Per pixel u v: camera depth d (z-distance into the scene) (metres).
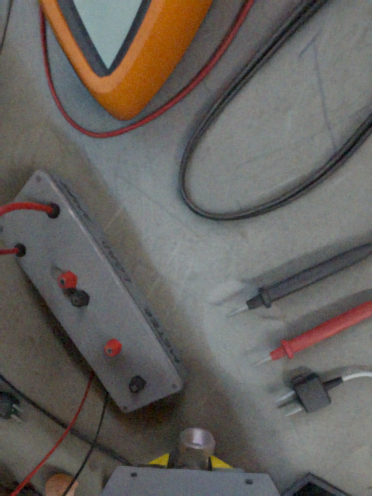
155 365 0.227
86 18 0.117
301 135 0.135
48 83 0.163
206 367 0.251
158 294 0.232
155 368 0.229
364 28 0.112
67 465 0.423
